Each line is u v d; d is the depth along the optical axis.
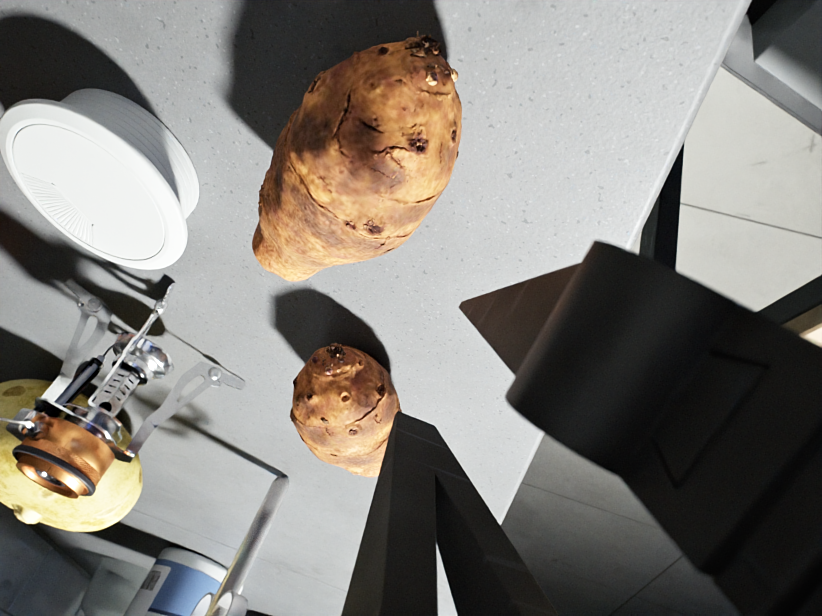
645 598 2.602
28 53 0.218
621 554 2.377
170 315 0.321
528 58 0.161
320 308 0.273
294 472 0.423
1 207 0.298
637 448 0.057
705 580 2.306
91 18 0.198
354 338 0.281
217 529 0.593
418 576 0.097
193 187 0.235
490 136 0.182
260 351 0.318
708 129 1.077
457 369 0.273
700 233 1.233
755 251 1.222
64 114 0.199
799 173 1.081
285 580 0.651
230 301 0.293
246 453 0.426
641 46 0.150
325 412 0.257
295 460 0.407
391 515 0.106
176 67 0.201
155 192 0.211
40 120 0.203
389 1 0.162
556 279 0.086
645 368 0.055
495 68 0.166
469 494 0.125
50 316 0.369
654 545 2.239
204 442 0.437
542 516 2.361
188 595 0.659
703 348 0.054
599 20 0.149
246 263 0.267
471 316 0.118
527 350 0.083
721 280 1.299
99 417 0.287
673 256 0.546
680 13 0.142
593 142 0.173
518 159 0.184
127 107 0.216
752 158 1.089
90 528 0.426
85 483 0.275
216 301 0.297
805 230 1.156
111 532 0.762
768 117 1.030
